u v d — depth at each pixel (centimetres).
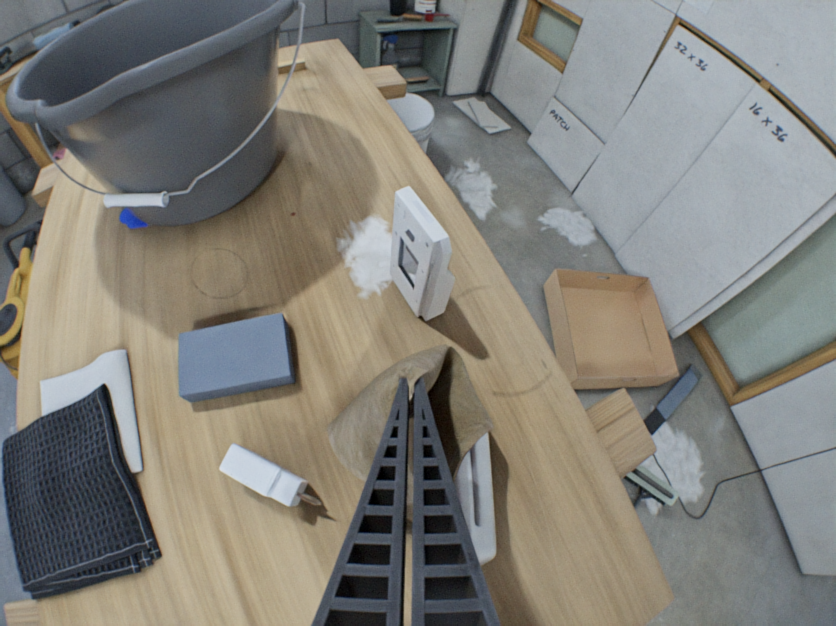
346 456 23.3
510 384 37.0
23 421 28.3
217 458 30.7
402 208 30.9
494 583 27.6
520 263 140.9
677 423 113.8
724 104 84.7
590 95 138.1
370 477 11.3
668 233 120.7
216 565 25.9
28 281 80.5
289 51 69.2
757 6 59.5
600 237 153.2
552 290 128.1
